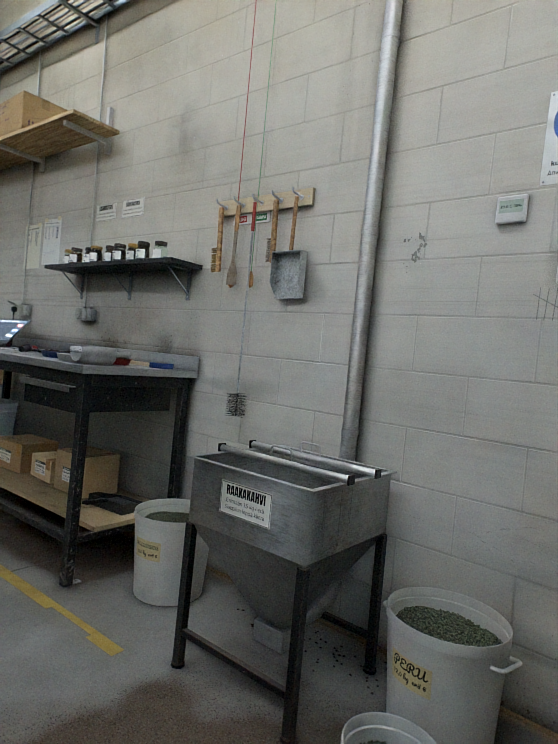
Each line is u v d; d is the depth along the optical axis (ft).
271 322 7.551
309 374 7.095
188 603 5.542
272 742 4.610
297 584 4.608
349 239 6.798
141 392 7.860
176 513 7.535
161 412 8.981
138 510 7.261
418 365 6.136
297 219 7.340
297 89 7.443
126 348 9.677
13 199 12.671
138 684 5.204
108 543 8.676
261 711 4.981
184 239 8.806
